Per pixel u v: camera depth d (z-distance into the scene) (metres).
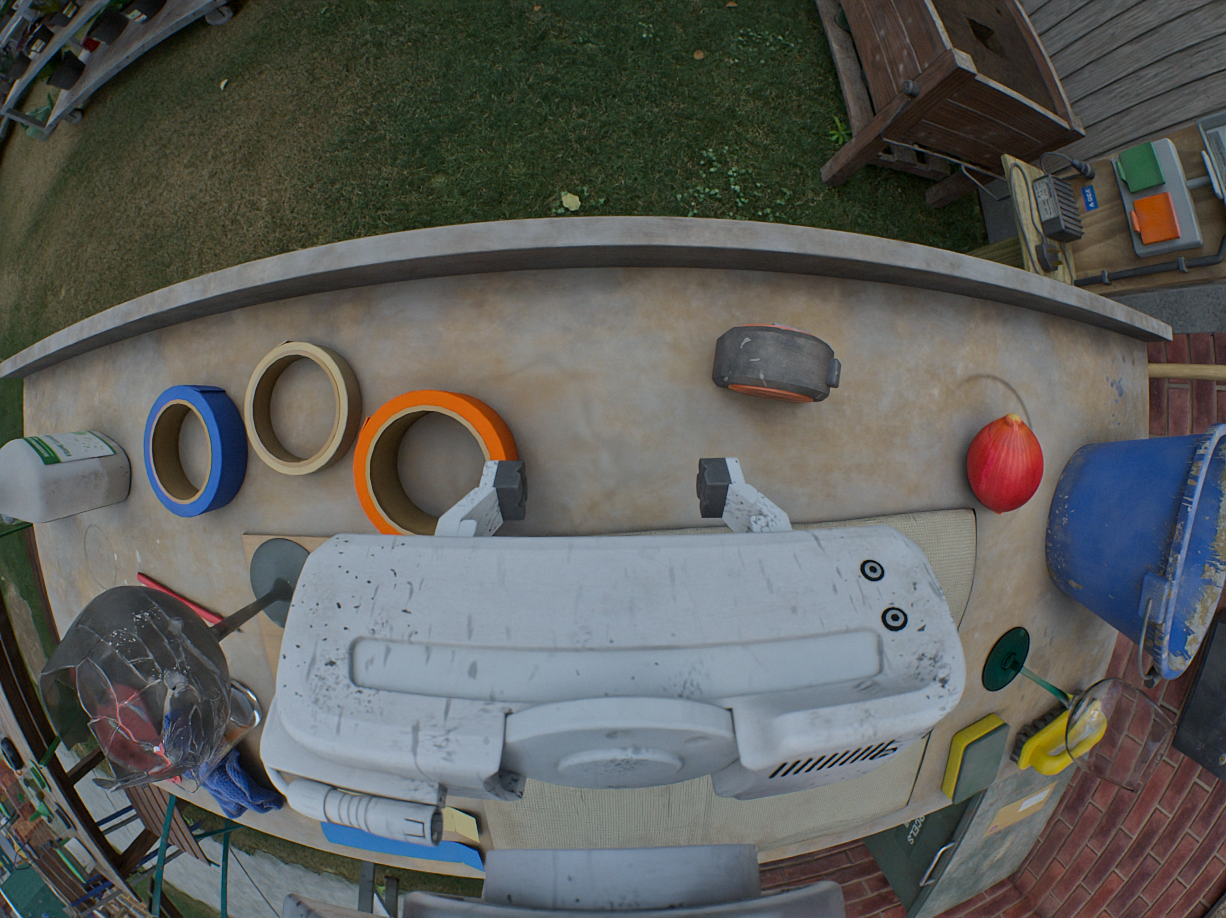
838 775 0.112
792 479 0.347
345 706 0.103
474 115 1.035
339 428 0.306
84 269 0.979
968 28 0.523
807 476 0.348
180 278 1.028
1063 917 0.431
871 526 0.151
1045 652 0.384
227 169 0.995
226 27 0.908
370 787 0.099
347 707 0.103
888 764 0.376
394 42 0.992
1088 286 0.601
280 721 0.109
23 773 0.432
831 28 0.913
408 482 0.335
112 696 0.115
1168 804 0.310
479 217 1.074
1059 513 0.348
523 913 0.053
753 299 0.333
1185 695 0.402
